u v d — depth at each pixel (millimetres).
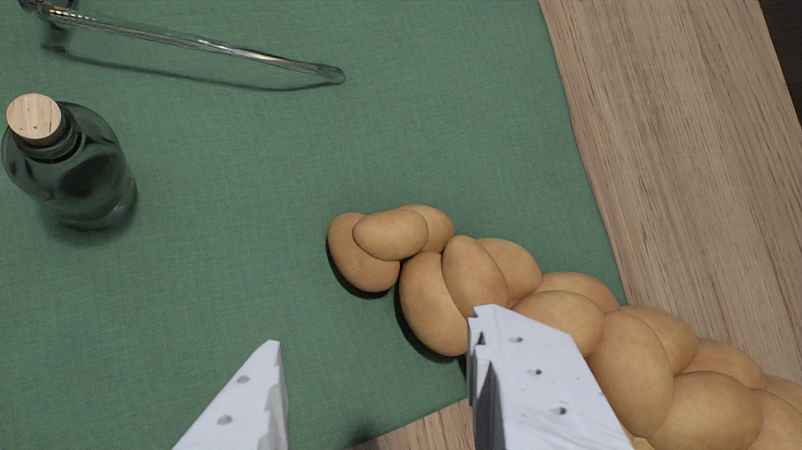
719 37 431
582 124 381
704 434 282
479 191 350
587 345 286
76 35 298
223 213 304
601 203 375
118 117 297
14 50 288
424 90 351
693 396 288
